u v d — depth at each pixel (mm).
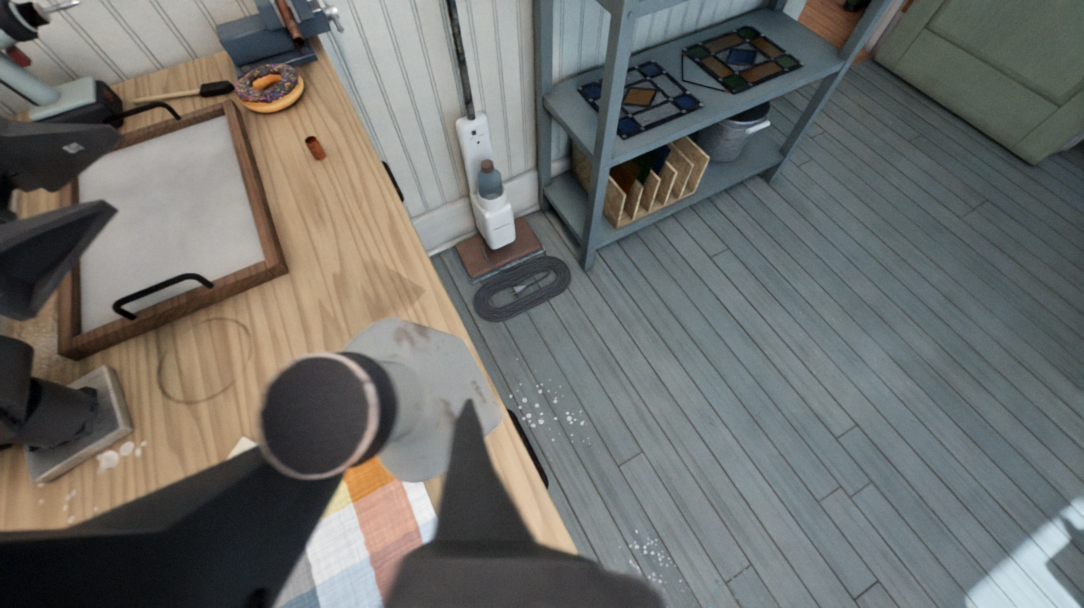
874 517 1168
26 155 280
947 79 1881
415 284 547
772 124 1909
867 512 1174
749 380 1357
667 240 1620
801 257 1573
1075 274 1517
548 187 1571
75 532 62
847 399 1322
